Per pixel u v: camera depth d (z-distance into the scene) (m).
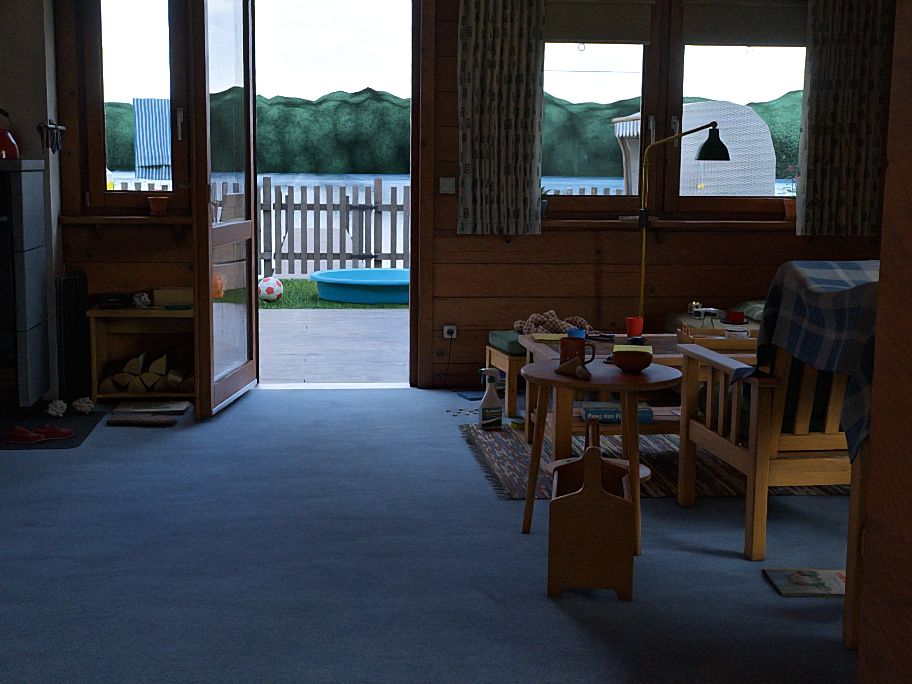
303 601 3.457
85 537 4.020
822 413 3.891
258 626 3.270
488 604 3.450
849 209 6.637
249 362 6.461
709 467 5.018
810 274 3.610
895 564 0.615
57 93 6.313
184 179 6.467
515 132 6.403
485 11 6.310
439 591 3.549
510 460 5.083
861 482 3.098
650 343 5.192
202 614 3.352
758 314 6.152
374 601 3.463
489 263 6.672
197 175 5.625
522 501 4.499
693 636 3.238
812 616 3.396
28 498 4.472
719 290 6.826
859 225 6.648
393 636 3.211
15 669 2.988
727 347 5.025
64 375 5.983
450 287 6.665
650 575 3.711
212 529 4.118
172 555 3.846
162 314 6.146
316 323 9.324
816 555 3.925
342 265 12.684
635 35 6.601
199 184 5.630
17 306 5.687
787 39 6.691
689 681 2.958
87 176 6.433
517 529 4.156
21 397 5.744
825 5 6.490
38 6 6.005
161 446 5.294
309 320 9.497
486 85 6.343
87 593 3.507
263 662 3.038
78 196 6.378
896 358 0.613
